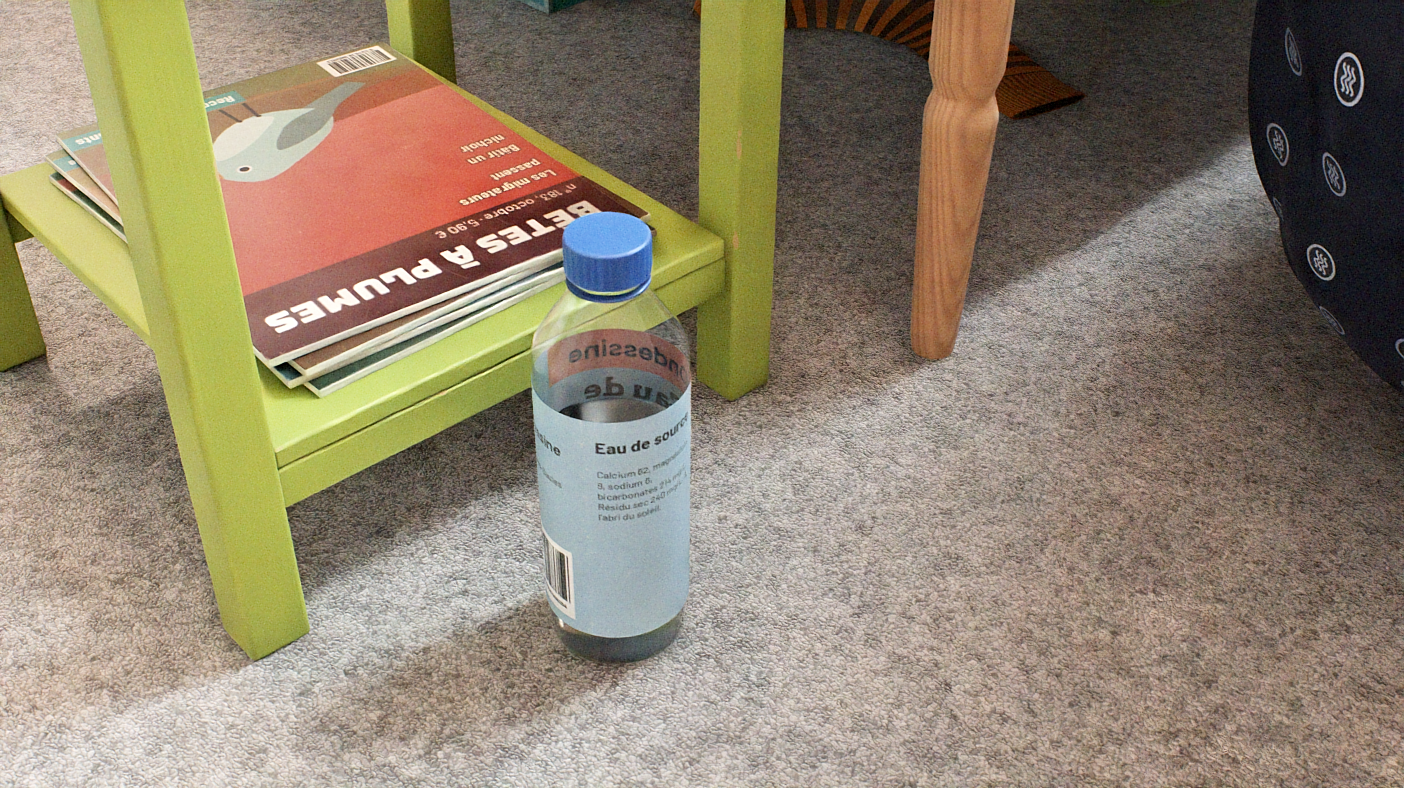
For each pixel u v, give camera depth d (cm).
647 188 102.4
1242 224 99.6
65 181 80.7
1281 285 93.8
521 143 81.7
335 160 80.0
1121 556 74.1
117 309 72.7
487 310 71.4
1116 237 98.1
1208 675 68.0
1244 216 100.4
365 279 70.9
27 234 82.8
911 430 81.8
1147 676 67.9
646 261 57.8
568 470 61.4
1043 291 92.9
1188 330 89.7
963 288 84.5
